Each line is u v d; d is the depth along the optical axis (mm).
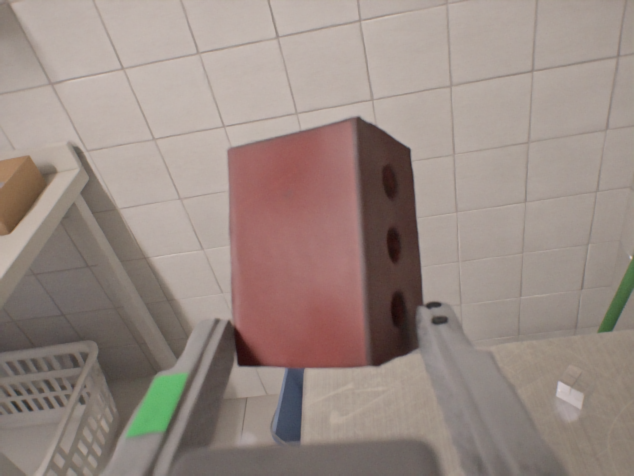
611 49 951
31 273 1330
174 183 1153
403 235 182
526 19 921
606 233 1216
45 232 952
